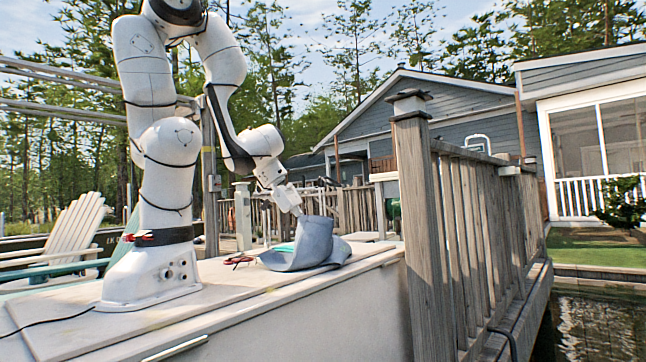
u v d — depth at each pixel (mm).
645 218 5883
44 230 17710
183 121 661
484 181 1791
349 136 11918
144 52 681
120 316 545
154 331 502
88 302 647
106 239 3995
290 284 736
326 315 765
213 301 596
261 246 5807
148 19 724
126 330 478
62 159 25645
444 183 1278
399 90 10587
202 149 4605
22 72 3328
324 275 802
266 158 859
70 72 3624
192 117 5037
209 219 4517
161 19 702
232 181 17328
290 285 727
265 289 681
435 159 1168
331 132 12139
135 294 591
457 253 1246
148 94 687
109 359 416
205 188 4554
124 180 18886
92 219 2263
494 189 1878
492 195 1883
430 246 974
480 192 1681
